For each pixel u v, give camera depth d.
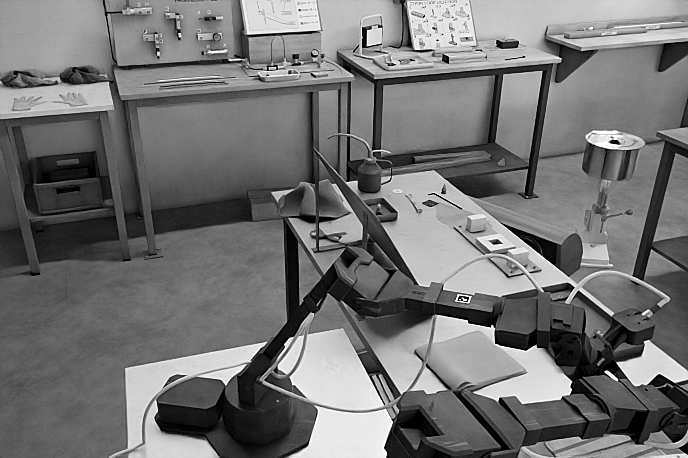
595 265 3.567
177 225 3.949
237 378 1.180
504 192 4.428
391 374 1.395
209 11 3.604
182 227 3.927
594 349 0.972
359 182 2.214
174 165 4.039
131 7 3.464
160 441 1.226
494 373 1.391
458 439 0.653
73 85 3.456
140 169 3.394
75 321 3.084
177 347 2.918
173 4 3.527
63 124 3.720
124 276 3.435
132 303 3.218
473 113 4.621
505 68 3.885
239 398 1.200
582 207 4.234
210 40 3.670
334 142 4.345
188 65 3.705
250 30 3.673
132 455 1.196
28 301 3.226
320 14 3.952
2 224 3.842
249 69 3.623
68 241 3.760
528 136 4.870
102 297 3.262
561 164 4.882
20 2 3.402
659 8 4.782
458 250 1.871
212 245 3.737
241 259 3.602
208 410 1.229
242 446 1.204
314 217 2.046
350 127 4.338
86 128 3.771
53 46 3.537
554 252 2.558
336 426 1.263
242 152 4.154
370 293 1.010
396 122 4.441
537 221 2.669
